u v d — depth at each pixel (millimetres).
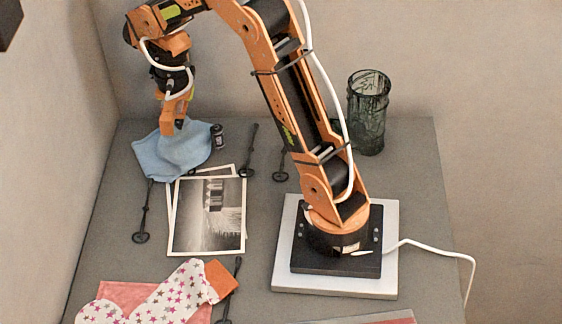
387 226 1169
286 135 1018
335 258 1111
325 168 1042
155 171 1281
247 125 1380
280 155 1319
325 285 1095
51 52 1061
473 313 1909
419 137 1336
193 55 1318
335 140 1041
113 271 1152
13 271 925
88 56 1232
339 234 1068
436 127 1426
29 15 978
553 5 1209
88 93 1232
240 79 1355
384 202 1206
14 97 931
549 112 1385
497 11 1223
